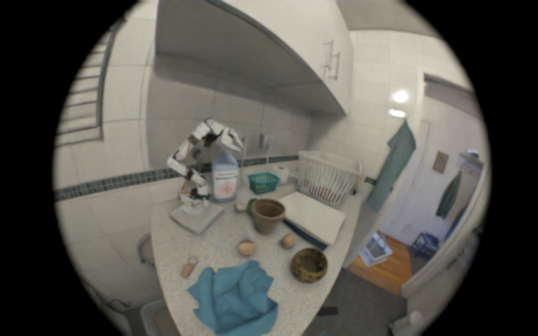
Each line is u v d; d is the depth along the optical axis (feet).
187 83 1.102
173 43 0.572
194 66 1.047
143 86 0.732
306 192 2.464
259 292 0.592
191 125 1.385
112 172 0.747
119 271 0.780
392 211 4.838
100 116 0.438
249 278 0.679
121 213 0.897
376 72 1.929
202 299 0.449
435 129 2.640
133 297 0.890
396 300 1.636
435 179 2.982
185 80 1.065
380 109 2.190
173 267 0.669
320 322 1.699
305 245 1.206
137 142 0.926
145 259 1.179
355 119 2.715
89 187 0.500
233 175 1.668
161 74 0.819
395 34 1.027
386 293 2.037
